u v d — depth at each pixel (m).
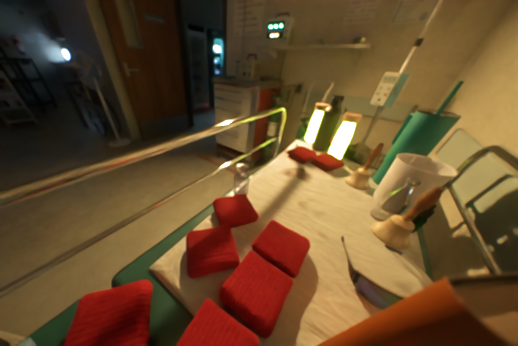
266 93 1.694
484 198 0.481
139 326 0.232
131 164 2.176
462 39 1.107
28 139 2.676
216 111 2.039
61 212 1.461
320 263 0.352
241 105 1.777
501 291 0.102
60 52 5.845
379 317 0.142
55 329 0.249
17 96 3.023
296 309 0.283
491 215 0.437
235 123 0.500
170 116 2.983
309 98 1.806
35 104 3.797
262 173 0.635
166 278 0.314
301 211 0.477
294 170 0.664
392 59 1.334
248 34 1.921
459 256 0.498
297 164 0.706
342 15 1.396
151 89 2.556
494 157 0.529
